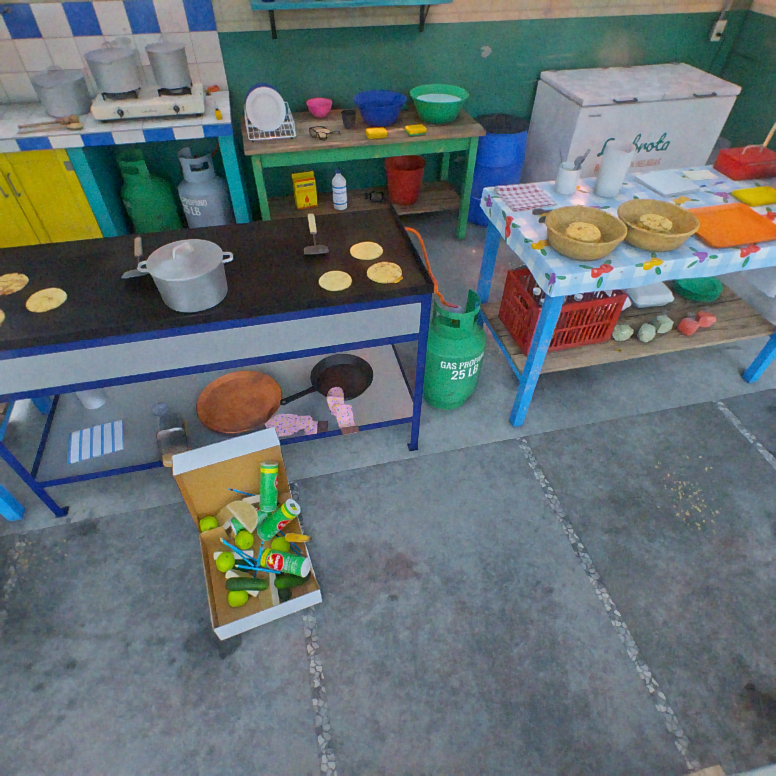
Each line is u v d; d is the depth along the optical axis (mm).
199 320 1493
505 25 3140
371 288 1629
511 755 1474
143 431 2040
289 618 1736
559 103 3194
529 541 1942
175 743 1487
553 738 1504
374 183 3671
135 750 1474
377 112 2921
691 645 1687
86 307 1546
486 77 3331
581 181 2198
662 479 2145
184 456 1740
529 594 1801
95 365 1527
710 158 3608
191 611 1749
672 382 2550
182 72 2632
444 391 2273
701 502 2068
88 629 1705
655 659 1656
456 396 2298
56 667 1624
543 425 2346
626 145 2022
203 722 1524
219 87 3013
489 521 2000
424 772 1445
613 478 2146
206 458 1727
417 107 3040
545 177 3493
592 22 3243
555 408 2420
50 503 1929
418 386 1942
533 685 1601
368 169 3587
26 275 1663
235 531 1869
